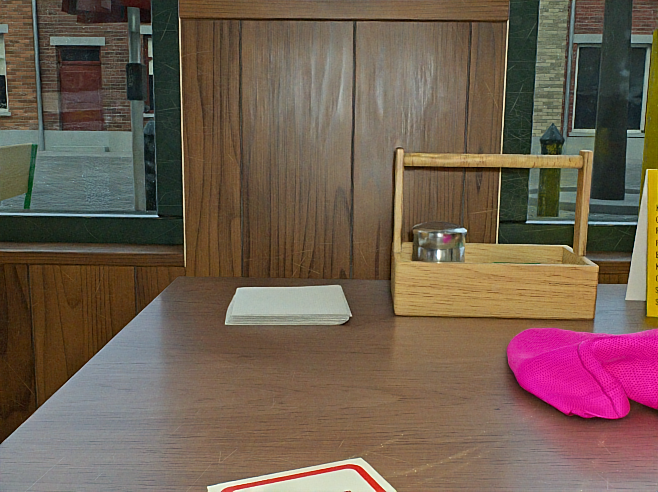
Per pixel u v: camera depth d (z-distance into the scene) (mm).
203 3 907
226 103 939
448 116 934
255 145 947
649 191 769
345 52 924
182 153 952
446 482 417
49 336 999
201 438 469
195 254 974
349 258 969
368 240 964
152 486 409
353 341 670
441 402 532
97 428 482
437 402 532
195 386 557
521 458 447
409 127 938
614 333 704
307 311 733
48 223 1044
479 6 899
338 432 480
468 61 926
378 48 922
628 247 1026
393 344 663
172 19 991
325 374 585
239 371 590
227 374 583
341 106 936
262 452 451
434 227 779
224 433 477
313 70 929
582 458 448
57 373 1008
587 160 767
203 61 931
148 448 454
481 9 899
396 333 696
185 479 417
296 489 403
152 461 438
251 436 473
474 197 951
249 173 954
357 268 971
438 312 753
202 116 943
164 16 991
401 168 777
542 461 443
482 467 435
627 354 517
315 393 546
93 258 979
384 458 445
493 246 853
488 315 751
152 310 765
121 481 414
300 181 954
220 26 923
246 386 558
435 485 413
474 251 855
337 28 919
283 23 920
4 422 1023
